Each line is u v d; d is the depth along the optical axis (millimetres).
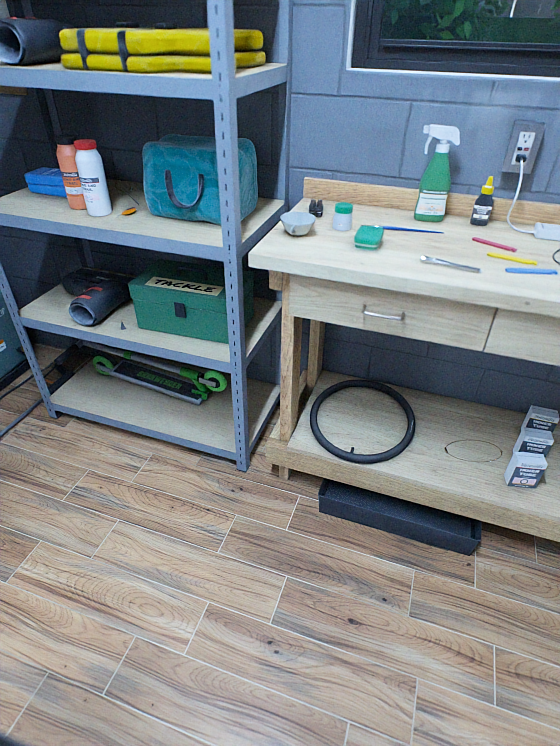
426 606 1382
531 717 1166
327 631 1323
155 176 1343
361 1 1263
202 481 1738
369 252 1183
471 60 1267
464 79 1227
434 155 1271
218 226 1368
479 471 1506
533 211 1330
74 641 1293
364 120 1357
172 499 1673
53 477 1744
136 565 1473
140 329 1629
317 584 1431
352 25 1275
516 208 1340
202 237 1300
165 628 1324
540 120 1223
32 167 1829
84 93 1587
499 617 1359
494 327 1104
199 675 1231
